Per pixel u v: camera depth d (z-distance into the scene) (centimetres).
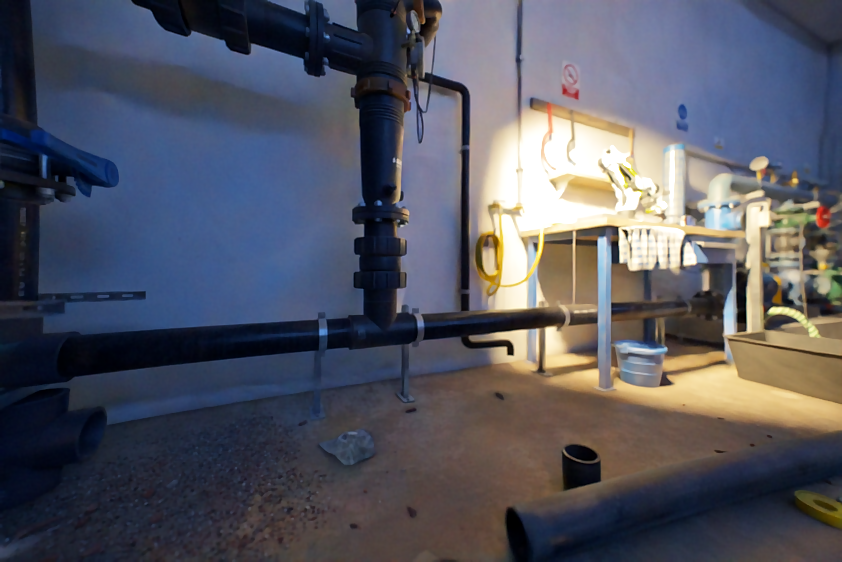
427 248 176.8
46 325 114.6
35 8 115.4
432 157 178.5
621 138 250.2
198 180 132.1
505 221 200.3
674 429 116.6
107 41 122.1
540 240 177.8
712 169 307.3
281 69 145.8
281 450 100.6
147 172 125.5
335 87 156.0
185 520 74.8
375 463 94.0
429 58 178.2
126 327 122.6
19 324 83.2
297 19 108.1
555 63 219.9
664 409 133.1
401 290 170.0
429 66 178.1
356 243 121.1
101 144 120.5
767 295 250.9
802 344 184.7
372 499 79.4
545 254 214.7
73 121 117.9
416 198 174.1
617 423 119.9
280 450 100.7
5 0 83.6
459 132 186.2
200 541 69.1
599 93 239.3
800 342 185.4
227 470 91.1
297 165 148.2
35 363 82.5
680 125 284.1
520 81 202.5
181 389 129.4
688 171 290.2
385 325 120.5
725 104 316.2
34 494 85.1
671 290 278.1
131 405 123.3
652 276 266.5
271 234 143.4
